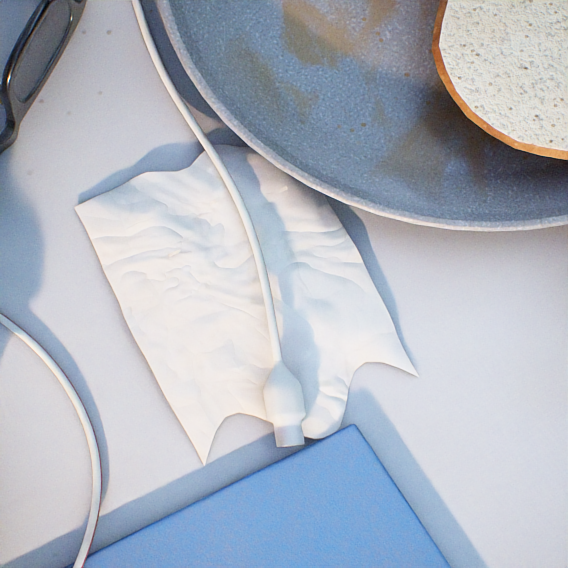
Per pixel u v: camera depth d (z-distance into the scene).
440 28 0.634
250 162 0.645
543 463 0.632
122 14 0.660
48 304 0.633
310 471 0.620
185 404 0.624
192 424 0.623
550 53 0.633
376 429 0.631
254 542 0.613
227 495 0.616
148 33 0.655
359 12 0.661
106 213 0.638
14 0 0.658
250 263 0.634
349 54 0.657
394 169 0.645
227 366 0.625
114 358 0.630
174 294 0.630
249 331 0.629
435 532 0.624
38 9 0.612
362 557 0.614
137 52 0.657
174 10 0.640
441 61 0.632
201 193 0.640
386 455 0.629
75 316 0.633
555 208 0.636
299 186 0.645
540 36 0.634
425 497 0.627
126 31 0.658
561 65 0.632
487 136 0.653
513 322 0.643
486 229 0.628
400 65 0.658
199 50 0.641
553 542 0.626
